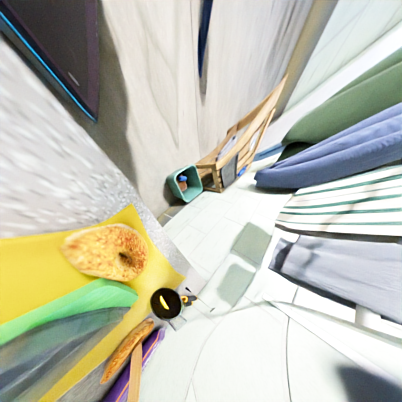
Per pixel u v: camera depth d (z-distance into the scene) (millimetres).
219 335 419
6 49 75
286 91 1597
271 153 1617
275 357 366
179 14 722
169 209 1126
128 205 114
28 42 421
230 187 1073
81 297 109
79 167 85
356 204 348
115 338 223
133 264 136
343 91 845
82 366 201
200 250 731
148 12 650
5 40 498
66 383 198
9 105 76
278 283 462
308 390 346
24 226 87
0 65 74
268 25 1159
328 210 355
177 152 842
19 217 85
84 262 88
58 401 210
